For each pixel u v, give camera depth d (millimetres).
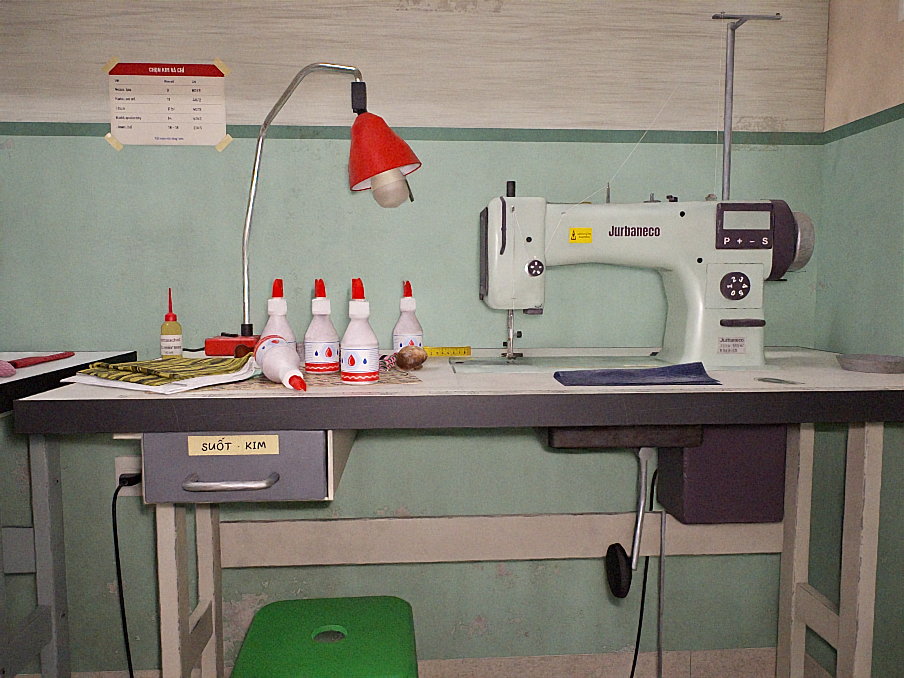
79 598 1328
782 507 1088
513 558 1192
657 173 1330
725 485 1078
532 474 1364
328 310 935
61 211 1266
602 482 1375
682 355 1025
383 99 1286
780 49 1326
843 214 1282
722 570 1407
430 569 1367
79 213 1268
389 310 1319
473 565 1372
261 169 1282
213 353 1177
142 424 743
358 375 827
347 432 976
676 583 1403
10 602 1320
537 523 1189
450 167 1304
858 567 1020
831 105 1317
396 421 760
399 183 1060
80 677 1338
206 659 1139
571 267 1335
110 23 1244
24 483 1303
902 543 1133
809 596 1153
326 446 908
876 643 1198
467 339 1334
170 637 960
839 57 1291
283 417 752
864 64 1221
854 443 1027
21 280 1271
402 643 822
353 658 789
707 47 1316
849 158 1263
